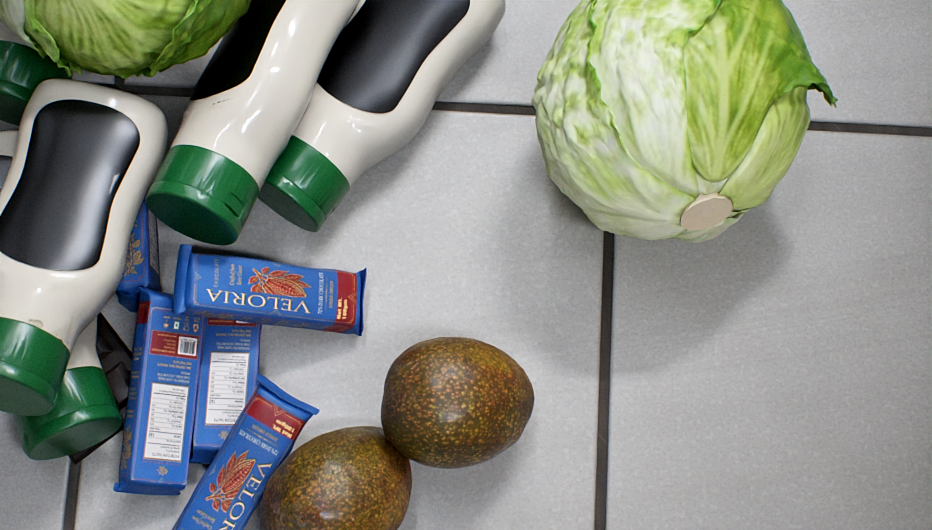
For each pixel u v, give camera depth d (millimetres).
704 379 1060
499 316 1070
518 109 1110
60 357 955
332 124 1045
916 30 1125
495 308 1071
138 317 1030
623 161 971
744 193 993
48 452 1012
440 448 975
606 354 1066
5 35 1061
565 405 1055
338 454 975
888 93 1113
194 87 1111
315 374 1059
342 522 960
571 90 981
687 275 1078
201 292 1004
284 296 1028
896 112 1109
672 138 961
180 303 1002
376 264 1078
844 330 1069
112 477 1040
